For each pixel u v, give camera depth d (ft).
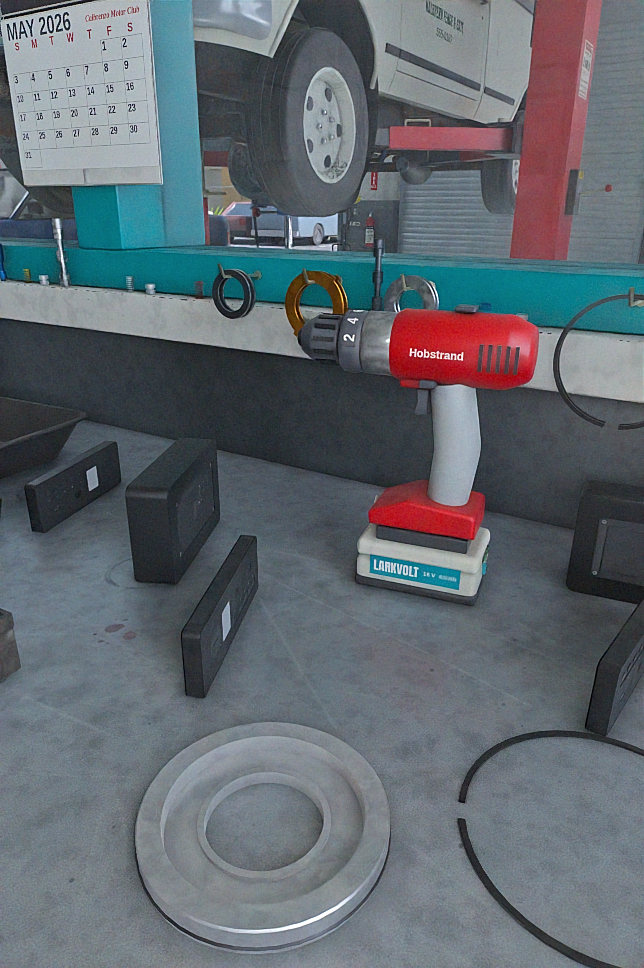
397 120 14.993
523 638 1.881
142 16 2.722
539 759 1.467
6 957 1.072
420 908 1.153
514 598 2.074
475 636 1.889
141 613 1.985
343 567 2.246
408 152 19.476
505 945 1.095
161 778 1.345
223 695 1.654
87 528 2.506
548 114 12.119
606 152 25.836
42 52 3.048
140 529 2.053
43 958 1.071
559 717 1.589
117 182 3.071
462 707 1.619
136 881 1.196
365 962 1.069
